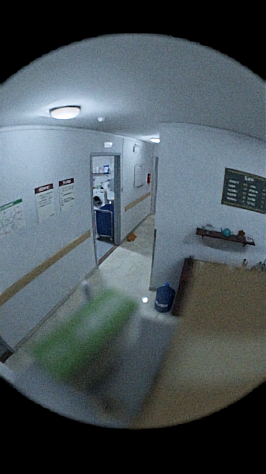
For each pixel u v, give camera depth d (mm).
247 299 143
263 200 1587
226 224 1915
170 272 2482
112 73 524
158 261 2486
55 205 1976
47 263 1960
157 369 257
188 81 556
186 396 61
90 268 3037
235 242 1944
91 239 2926
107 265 3363
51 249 2032
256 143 1368
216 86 520
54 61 274
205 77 456
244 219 1793
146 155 4759
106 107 1160
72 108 1000
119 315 248
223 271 194
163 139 1812
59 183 1949
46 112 1002
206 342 105
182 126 1649
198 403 51
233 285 168
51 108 934
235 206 1776
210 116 1140
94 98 898
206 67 350
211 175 1774
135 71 508
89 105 1053
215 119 1193
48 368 137
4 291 1304
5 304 1304
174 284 2540
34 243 1736
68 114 1047
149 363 273
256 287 158
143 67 461
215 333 113
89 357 178
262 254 1826
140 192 4845
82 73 476
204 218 2003
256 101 480
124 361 277
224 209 1860
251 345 89
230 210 1833
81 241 2622
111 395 191
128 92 819
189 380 74
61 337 194
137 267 3339
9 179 1241
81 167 2286
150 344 322
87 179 2491
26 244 1618
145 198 5377
